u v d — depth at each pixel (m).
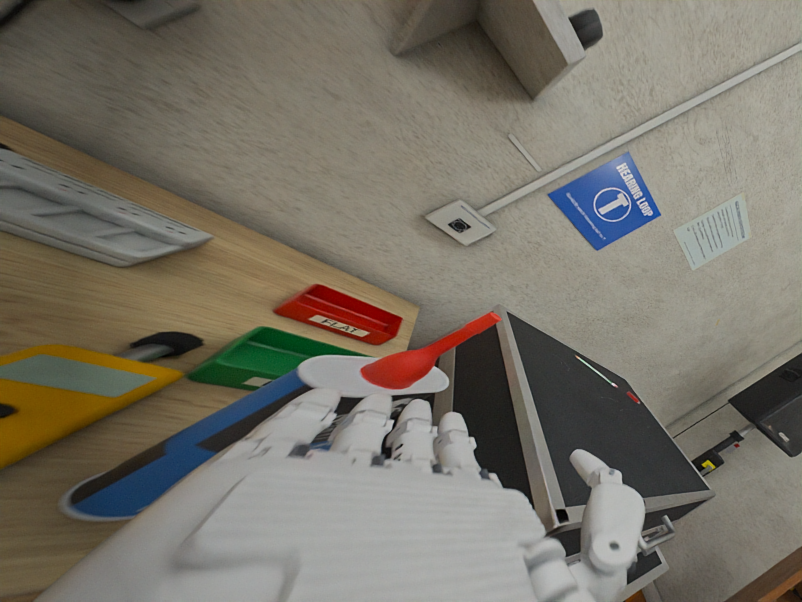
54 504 0.157
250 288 0.354
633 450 0.476
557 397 0.417
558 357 0.588
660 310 1.064
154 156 0.366
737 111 0.685
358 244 0.521
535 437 0.290
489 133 0.502
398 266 0.574
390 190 0.492
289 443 0.082
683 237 0.873
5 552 0.139
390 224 0.523
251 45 0.346
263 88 0.369
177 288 0.292
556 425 0.346
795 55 0.660
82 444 0.179
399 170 0.481
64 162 0.309
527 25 0.327
